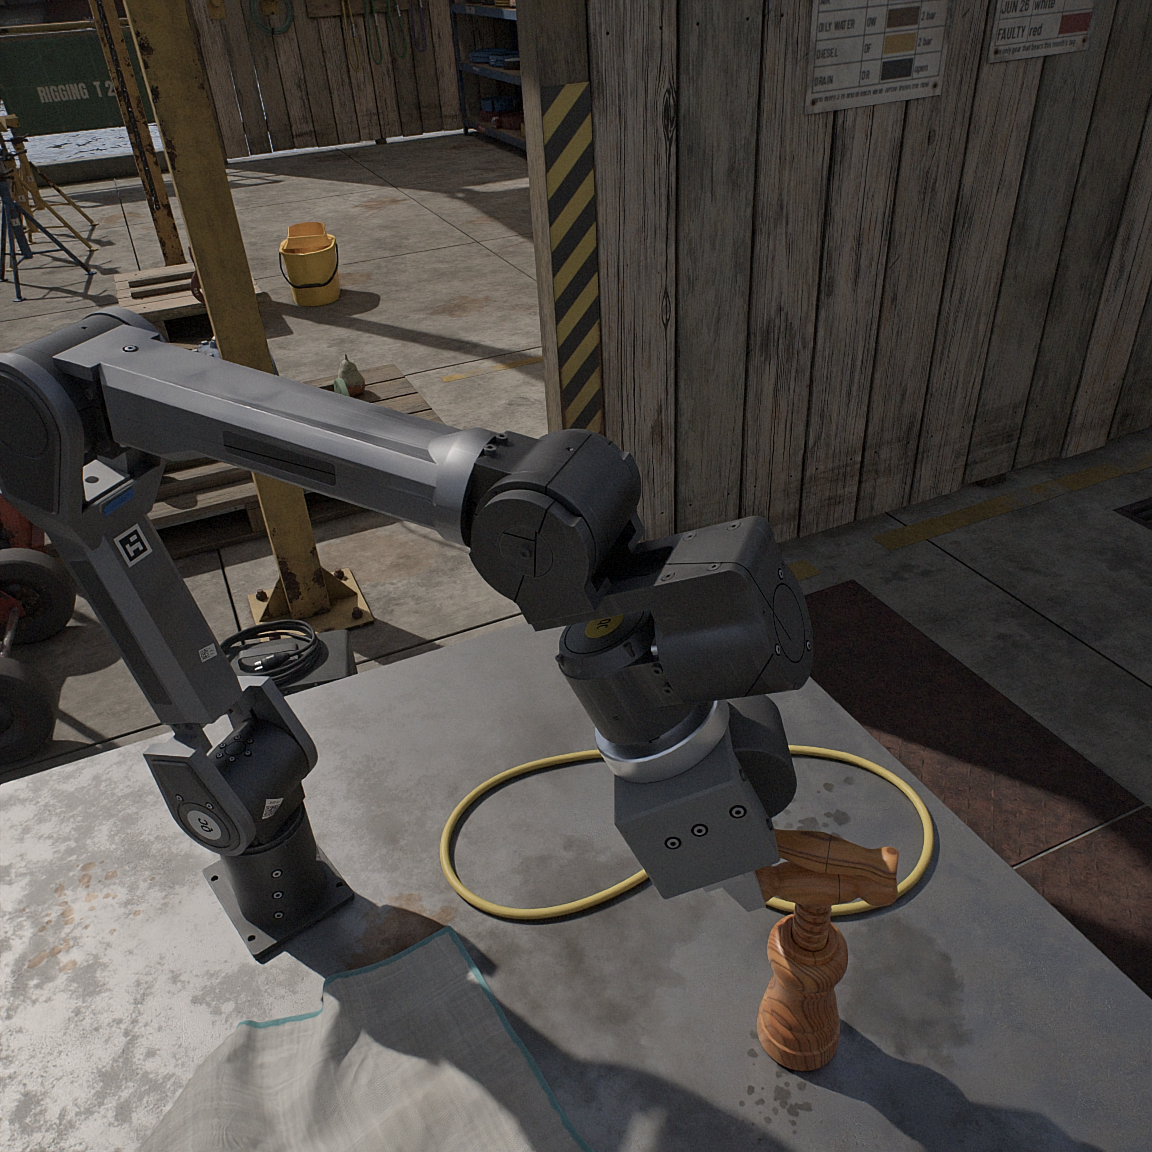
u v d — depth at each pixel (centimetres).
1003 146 228.3
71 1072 62.6
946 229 233.4
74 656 243.8
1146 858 175.5
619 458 44.0
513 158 754.8
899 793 78.5
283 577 241.3
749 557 40.3
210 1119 56.8
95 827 80.0
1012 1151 55.7
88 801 82.5
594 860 74.4
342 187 697.3
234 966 68.4
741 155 201.1
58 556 265.7
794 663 42.1
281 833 66.8
